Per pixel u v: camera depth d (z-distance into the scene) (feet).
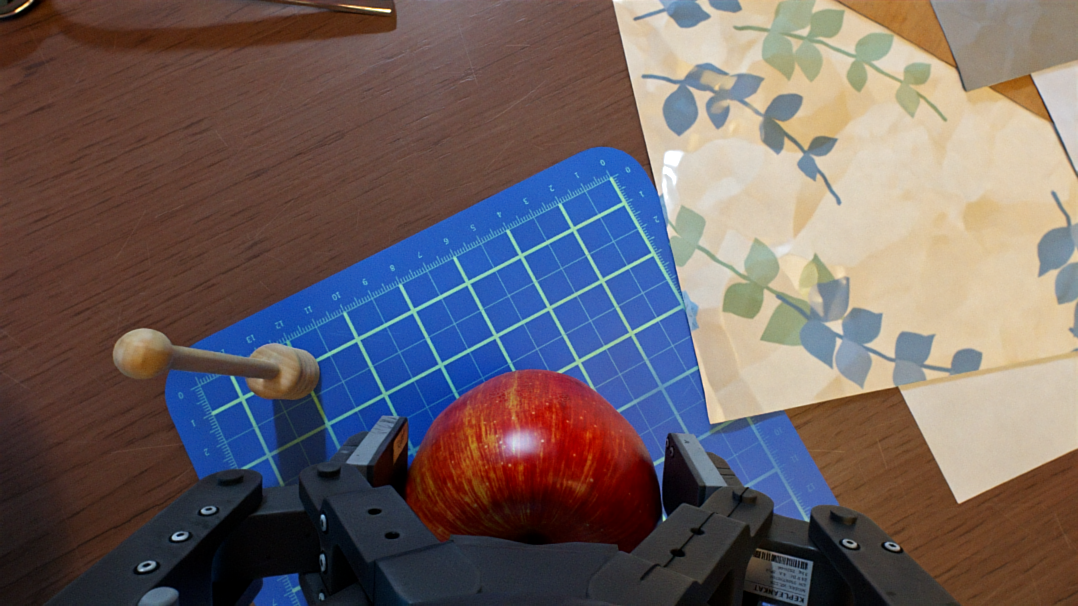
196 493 0.407
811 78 0.941
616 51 0.942
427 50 0.932
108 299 0.859
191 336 0.855
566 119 0.923
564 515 0.499
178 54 0.917
